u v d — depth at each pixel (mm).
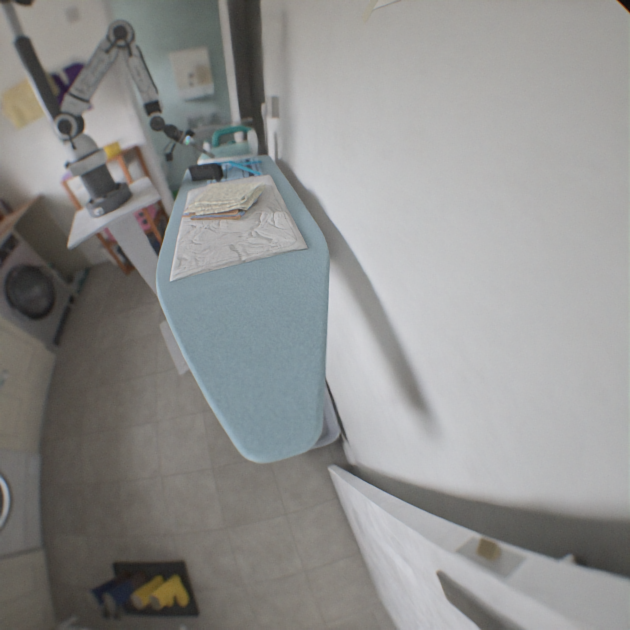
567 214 83
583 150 56
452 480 258
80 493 690
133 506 724
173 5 670
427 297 261
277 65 472
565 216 85
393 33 124
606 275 68
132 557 579
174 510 752
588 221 71
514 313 147
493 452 184
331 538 738
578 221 77
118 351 1183
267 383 264
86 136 333
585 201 68
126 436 912
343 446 954
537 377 131
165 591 445
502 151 109
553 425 115
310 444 230
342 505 808
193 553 651
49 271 1088
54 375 1032
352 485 462
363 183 320
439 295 239
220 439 967
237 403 249
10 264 728
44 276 1011
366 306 445
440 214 199
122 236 597
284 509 808
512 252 135
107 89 665
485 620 57
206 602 521
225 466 898
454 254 199
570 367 102
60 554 465
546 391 123
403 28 111
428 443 315
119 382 1072
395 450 447
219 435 977
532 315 130
